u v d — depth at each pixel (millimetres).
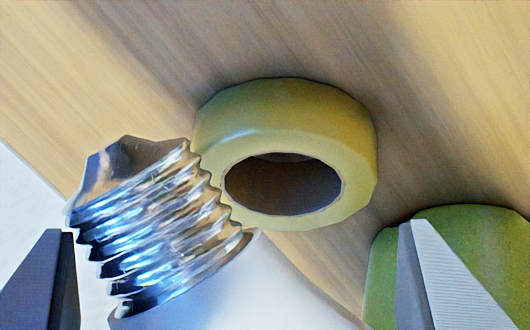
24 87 379
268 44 357
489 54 354
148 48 361
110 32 357
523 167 397
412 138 388
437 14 343
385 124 383
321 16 346
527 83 364
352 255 445
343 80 368
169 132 393
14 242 726
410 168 401
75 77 374
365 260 447
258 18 348
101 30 356
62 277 221
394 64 360
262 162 401
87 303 676
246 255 226
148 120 389
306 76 367
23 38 361
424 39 351
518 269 397
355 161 365
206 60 364
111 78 373
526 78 362
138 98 380
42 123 393
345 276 457
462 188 408
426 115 378
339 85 369
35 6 350
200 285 221
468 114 377
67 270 223
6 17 354
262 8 345
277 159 401
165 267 224
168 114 386
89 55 365
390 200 416
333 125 361
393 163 399
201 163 371
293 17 347
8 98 384
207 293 221
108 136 397
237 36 355
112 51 363
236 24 351
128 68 369
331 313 230
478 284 214
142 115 387
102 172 228
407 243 227
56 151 405
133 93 378
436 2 339
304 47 357
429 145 390
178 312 220
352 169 369
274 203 393
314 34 352
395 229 420
